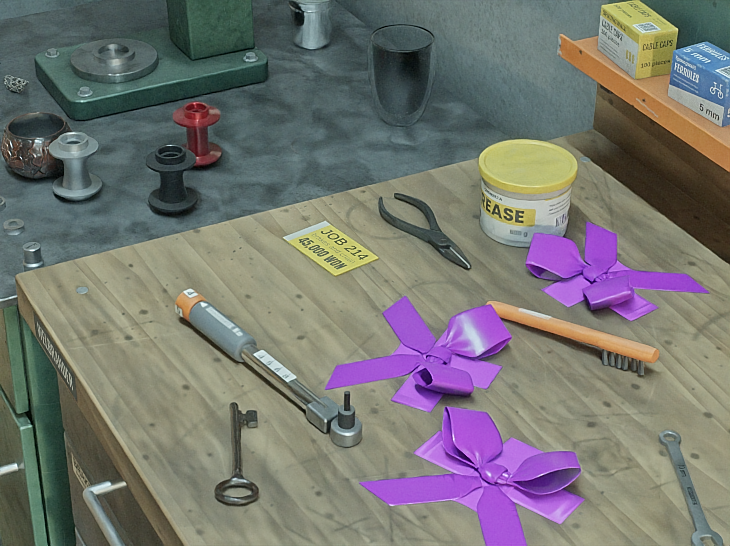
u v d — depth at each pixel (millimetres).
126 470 1368
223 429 1379
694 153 1695
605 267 1599
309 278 1582
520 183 1594
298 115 2096
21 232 1840
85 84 2099
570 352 1481
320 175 1962
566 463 1301
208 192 1924
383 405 1410
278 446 1360
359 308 1539
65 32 2309
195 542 1258
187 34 2143
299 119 2087
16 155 1914
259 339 1493
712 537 1264
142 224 1859
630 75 1644
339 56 2251
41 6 2497
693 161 1700
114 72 2103
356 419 1368
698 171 1696
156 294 1555
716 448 1365
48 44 2274
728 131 1544
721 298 1561
